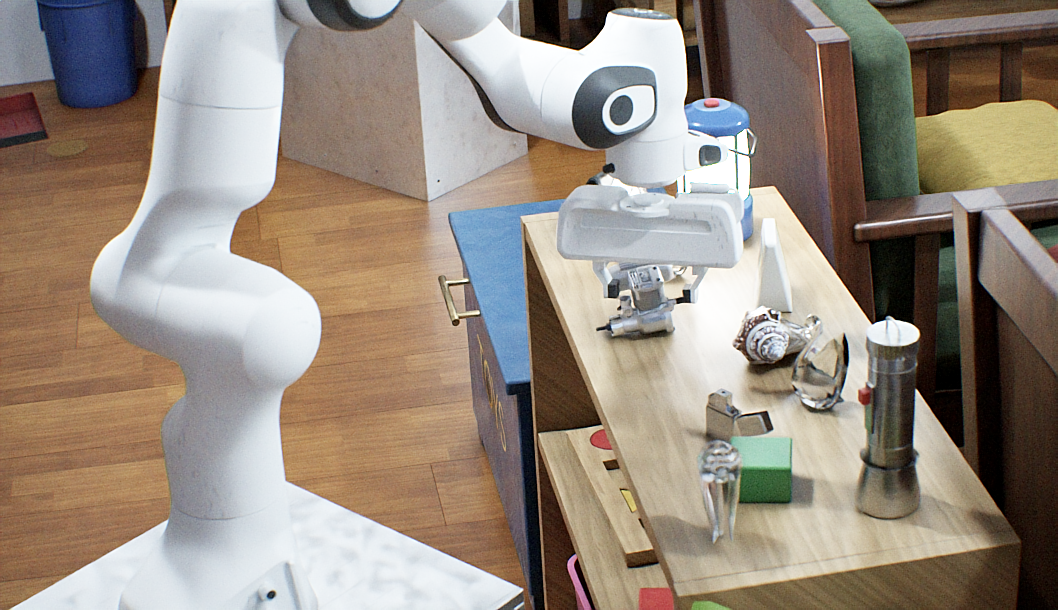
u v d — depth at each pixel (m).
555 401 2.719
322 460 3.407
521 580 3.065
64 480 3.388
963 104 4.668
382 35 4.231
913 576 1.895
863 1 2.778
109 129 4.816
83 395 3.650
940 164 3.053
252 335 1.785
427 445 3.434
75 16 4.832
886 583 1.893
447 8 1.935
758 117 3.082
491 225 3.247
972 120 3.164
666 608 2.324
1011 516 2.213
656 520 1.973
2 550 3.202
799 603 1.885
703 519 1.969
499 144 4.455
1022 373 2.082
